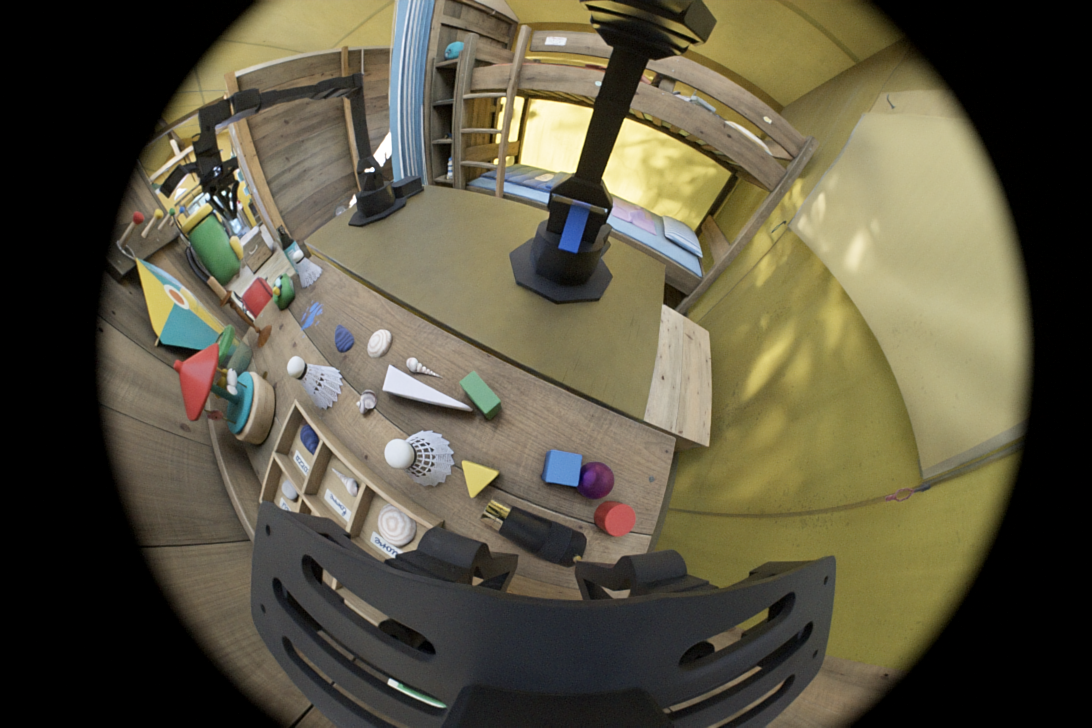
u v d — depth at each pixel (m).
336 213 1.022
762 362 0.641
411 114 0.565
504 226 0.455
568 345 0.325
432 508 0.168
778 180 0.493
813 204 0.350
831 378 0.304
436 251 0.367
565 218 0.308
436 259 0.355
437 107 0.670
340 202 1.007
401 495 0.158
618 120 0.152
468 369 0.258
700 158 1.095
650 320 0.398
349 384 0.201
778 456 0.407
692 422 0.707
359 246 0.333
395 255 0.340
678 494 0.770
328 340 0.212
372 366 0.221
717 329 1.044
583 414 0.264
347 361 0.211
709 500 0.589
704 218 1.449
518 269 0.371
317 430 0.132
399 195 0.446
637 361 0.340
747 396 0.662
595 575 0.063
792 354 0.493
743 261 0.940
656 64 0.306
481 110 0.833
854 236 0.196
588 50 0.318
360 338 0.233
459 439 0.214
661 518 0.764
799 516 0.229
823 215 0.311
